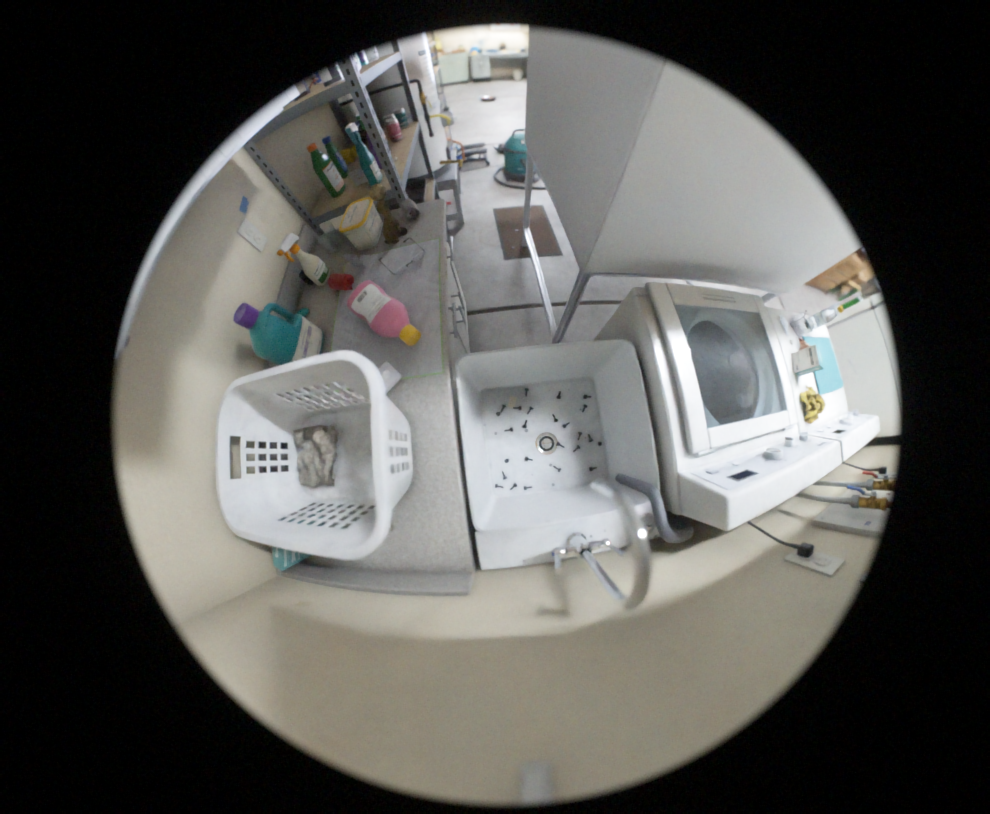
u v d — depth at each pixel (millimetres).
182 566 196
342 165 605
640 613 305
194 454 296
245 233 378
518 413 927
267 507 426
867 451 410
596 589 413
